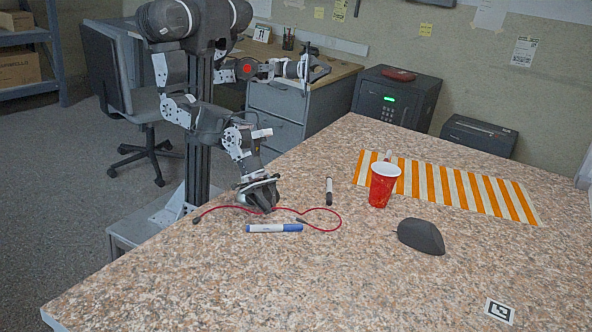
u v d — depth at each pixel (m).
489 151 2.205
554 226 1.152
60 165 2.615
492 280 0.920
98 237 2.063
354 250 0.958
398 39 2.570
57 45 3.189
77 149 2.820
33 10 3.374
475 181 1.336
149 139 2.626
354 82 2.705
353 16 2.678
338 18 2.736
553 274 0.964
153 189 2.497
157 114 2.358
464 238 1.051
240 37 2.973
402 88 2.289
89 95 3.707
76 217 2.181
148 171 2.674
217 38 1.184
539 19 2.146
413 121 2.315
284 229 0.980
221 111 1.032
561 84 2.186
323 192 1.170
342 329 0.753
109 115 2.358
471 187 1.297
